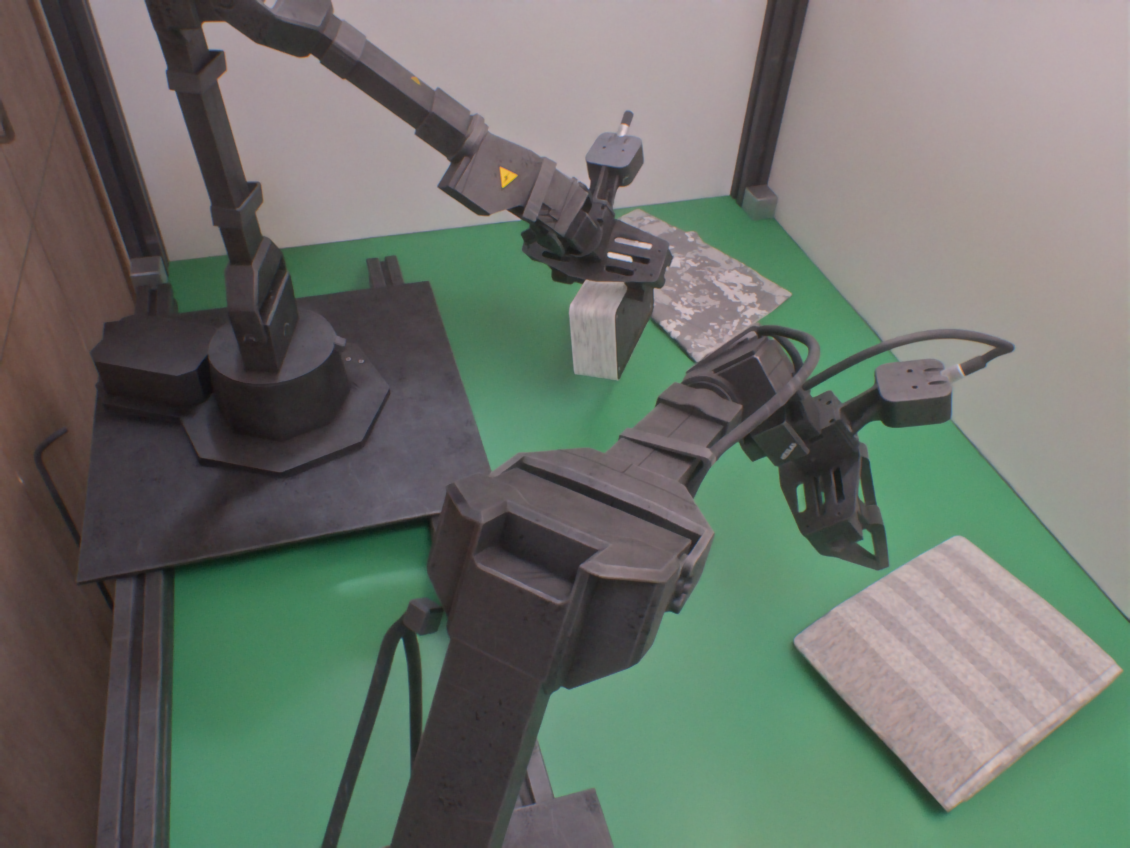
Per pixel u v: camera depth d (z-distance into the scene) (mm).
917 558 856
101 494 864
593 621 348
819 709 780
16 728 937
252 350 859
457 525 366
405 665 795
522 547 359
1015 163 900
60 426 1242
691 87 1275
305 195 1219
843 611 809
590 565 326
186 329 964
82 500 1284
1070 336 870
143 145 1116
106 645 1284
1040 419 924
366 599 844
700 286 1226
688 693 786
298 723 752
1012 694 754
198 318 1065
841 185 1191
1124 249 798
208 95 727
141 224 1141
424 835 365
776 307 1204
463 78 1173
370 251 1265
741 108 1321
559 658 335
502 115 1222
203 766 723
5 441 1035
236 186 784
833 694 791
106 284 1646
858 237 1174
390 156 1216
